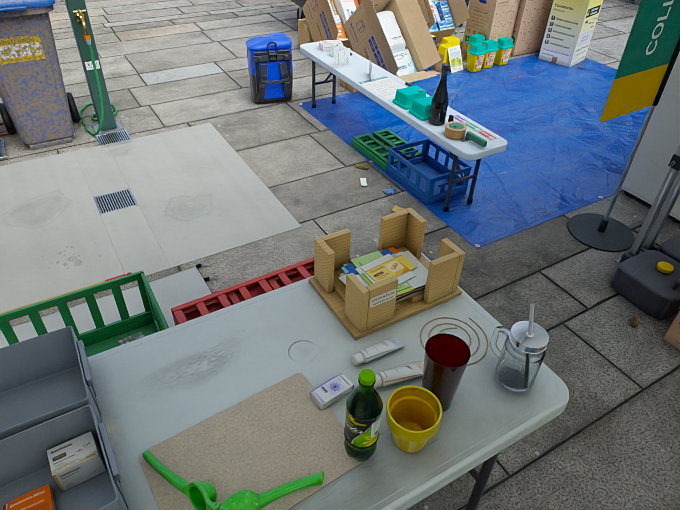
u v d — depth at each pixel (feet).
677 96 8.912
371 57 13.185
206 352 3.878
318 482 3.085
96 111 11.452
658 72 7.415
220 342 3.956
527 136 12.177
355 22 13.237
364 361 3.799
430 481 3.164
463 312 4.277
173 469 3.163
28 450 2.998
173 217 9.286
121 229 8.972
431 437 3.144
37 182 10.036
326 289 4.325
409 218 4.583
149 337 3.974
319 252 4.216
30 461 3.052
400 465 3.237
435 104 9.019
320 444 3.319
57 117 10.848
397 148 10.424
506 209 9.804
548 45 15.980
